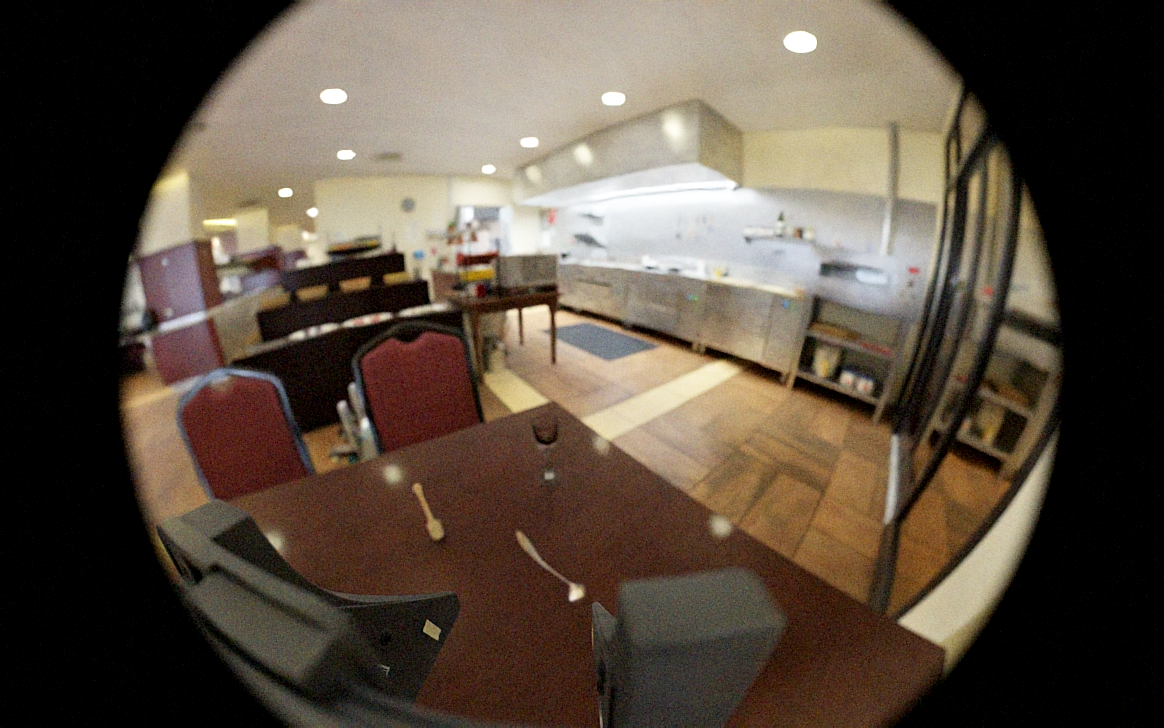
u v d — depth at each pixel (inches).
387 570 12.36
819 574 35.03
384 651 2.31
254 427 20.99
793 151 94.11
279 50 27.08
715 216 134.38
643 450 69.59
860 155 73.53
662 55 60.23
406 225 192.19
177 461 38.68
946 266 47.54
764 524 46.96
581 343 142.40
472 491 19.02
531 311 209.79
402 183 178.02
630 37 53.06
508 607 11.71
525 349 134.33
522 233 255.91
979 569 9.69
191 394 15.85
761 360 108.05
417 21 38.01
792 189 100.79
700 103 85.51
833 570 34.98
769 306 100.21
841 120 69.62
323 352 63.32
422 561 13.40
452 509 17.31
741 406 89.13
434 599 3.69
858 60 36.73
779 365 101.95
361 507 16.04
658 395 95.88
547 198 225.44
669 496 19.21
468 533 15.72
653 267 145.89
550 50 59.80
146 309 50.83
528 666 9.07
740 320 111.32
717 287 115.89
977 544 11.52
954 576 12.52
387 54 47.21
